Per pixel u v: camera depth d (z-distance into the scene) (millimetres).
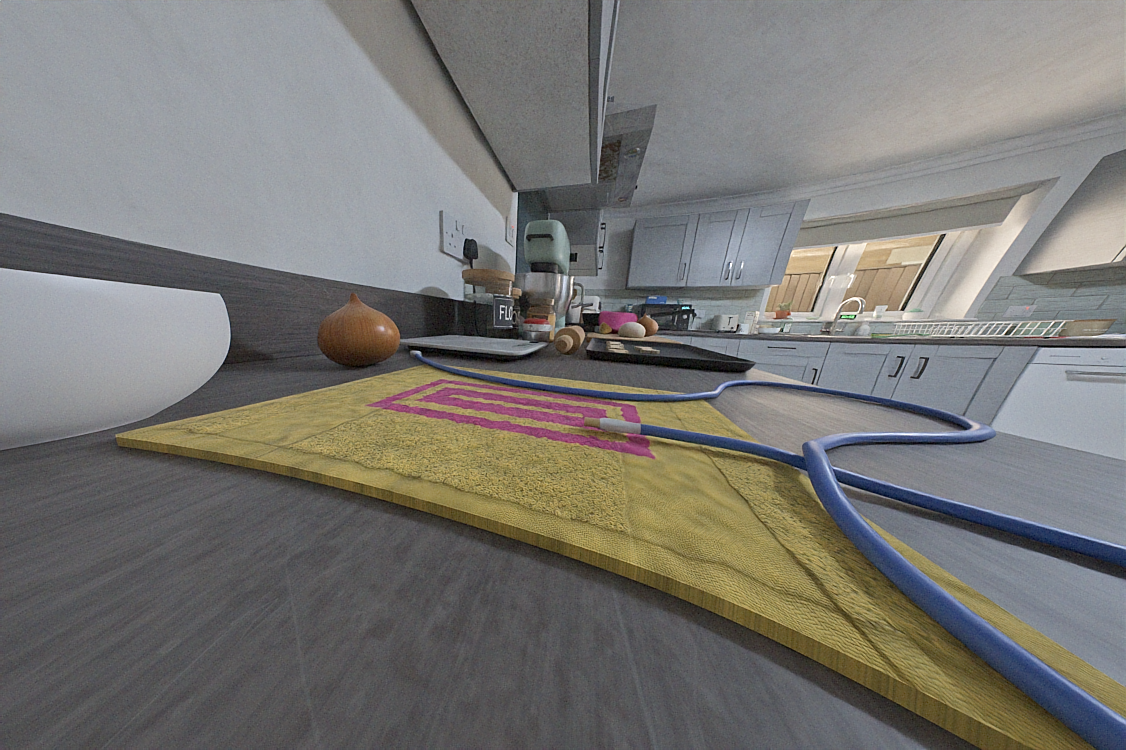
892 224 2692
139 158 242
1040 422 2253
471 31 484
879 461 137
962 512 101
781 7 1336
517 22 467
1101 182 2401
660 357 382
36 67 218
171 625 58
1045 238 2498
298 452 106
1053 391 2215
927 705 53
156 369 129
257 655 52
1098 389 2183
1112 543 95
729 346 2587
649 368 362
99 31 236
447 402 170
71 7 230
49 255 205
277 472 99
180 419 145
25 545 79
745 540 74
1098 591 86
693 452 120
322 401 163
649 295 3214
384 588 60
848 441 149
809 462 103
